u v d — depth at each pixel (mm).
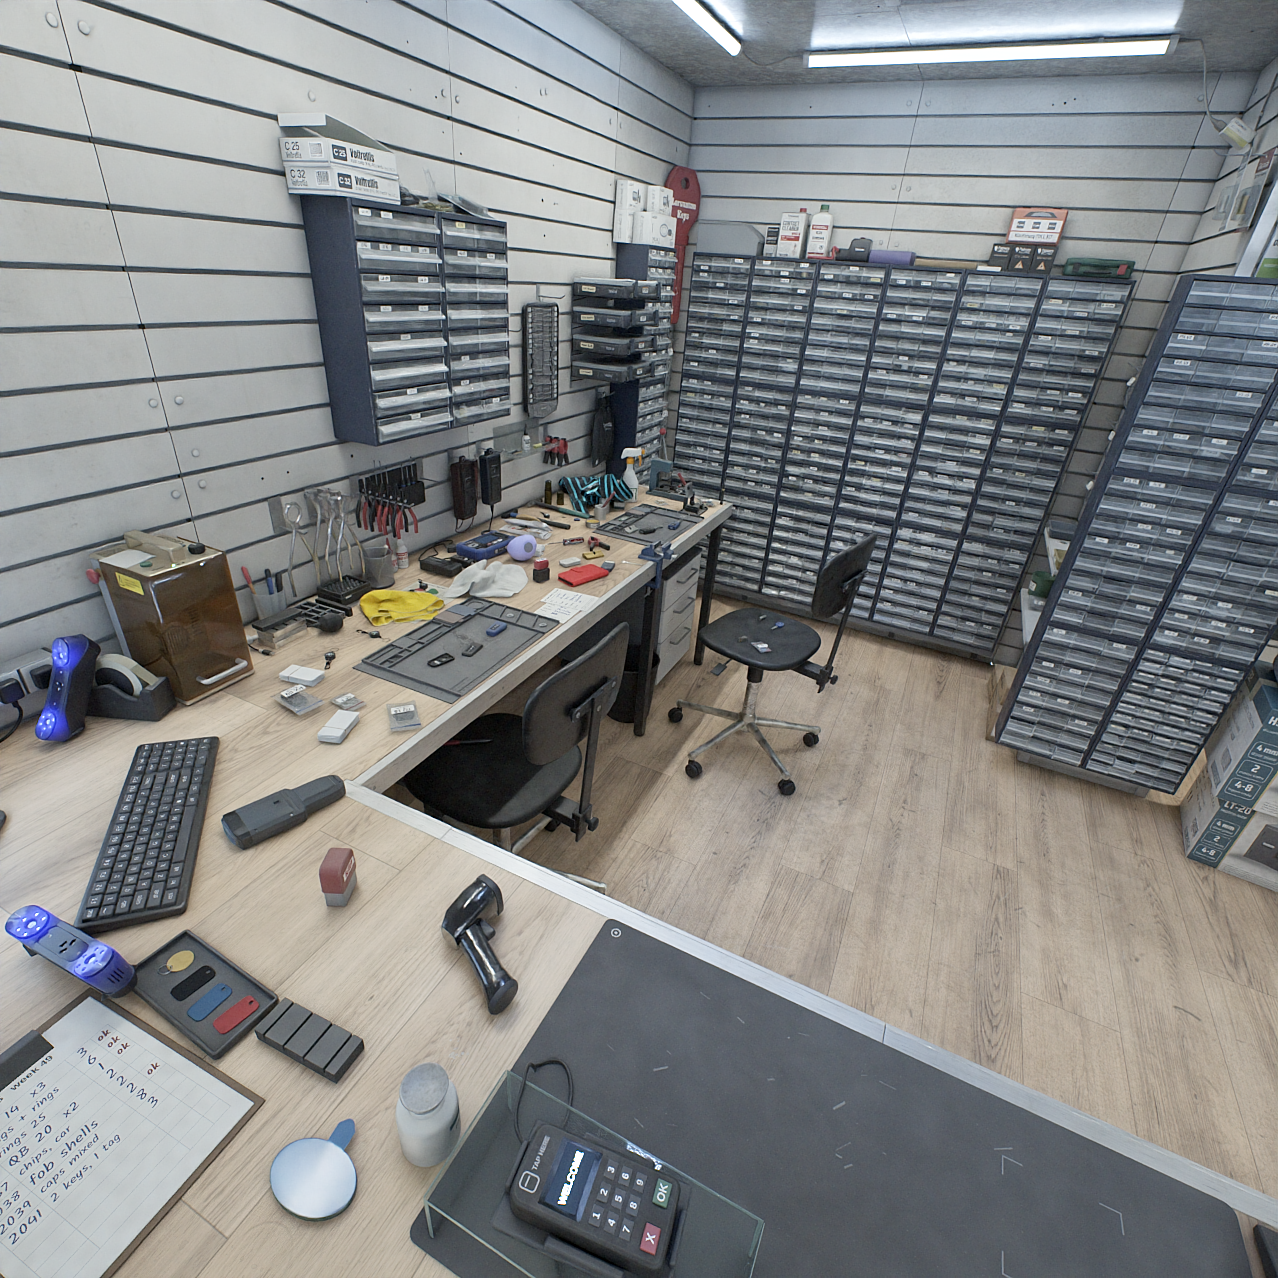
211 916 991
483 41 1923
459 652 1696
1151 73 2445
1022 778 2742
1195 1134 1596
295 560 1825
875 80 2778
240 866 1074
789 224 3061
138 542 1402
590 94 2419
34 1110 754
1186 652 2285
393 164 1588
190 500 1526
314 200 1546
